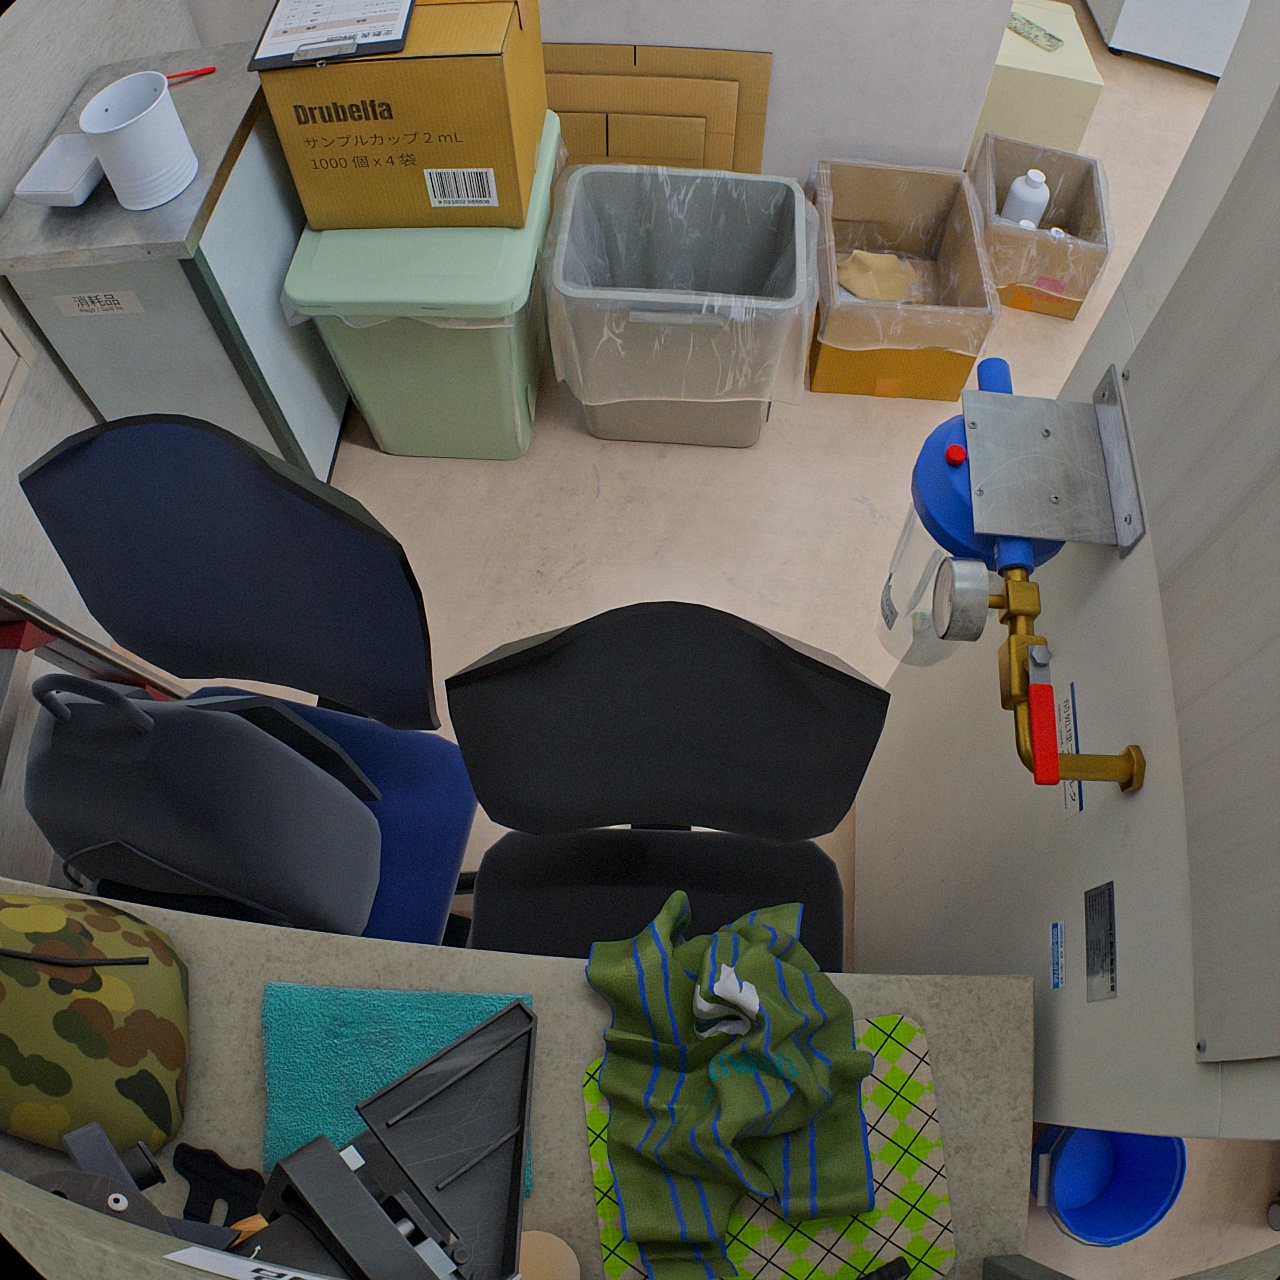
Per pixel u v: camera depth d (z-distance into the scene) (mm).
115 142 1062
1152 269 605
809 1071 607
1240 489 484
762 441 1951
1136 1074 548
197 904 918
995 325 2089
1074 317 2090
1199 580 528
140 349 1393
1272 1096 394
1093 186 2000
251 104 1268
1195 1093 471
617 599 1811
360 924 1144
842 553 1856
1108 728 661
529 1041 334
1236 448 488
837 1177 614
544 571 1831
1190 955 508
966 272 1899
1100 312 2118
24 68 1138
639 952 674
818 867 1230
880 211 2019
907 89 1775
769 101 1839
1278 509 445
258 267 1416
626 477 1913
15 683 1155
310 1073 656
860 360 1897
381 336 1562
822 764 931
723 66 1753
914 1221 627
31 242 1163
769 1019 606
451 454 1911
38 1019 611
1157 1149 1307
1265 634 454
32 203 1155
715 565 1841
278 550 899
